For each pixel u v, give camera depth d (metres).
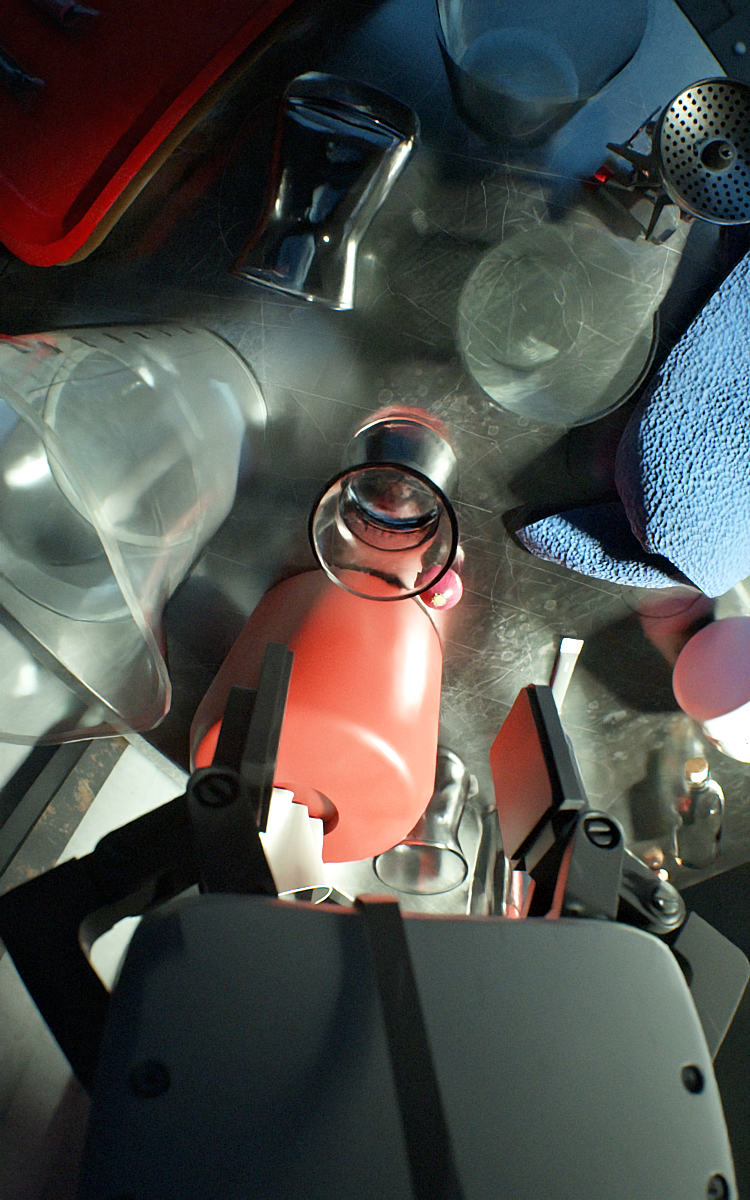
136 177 0.214
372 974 0.078
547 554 0.296
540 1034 0.073
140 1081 0.060
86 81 0.192
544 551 0.295
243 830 0.103
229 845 0.099
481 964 0.083
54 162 0.213
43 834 0.290
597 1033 0.074
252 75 0.202
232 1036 0.067
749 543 0.244
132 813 0.366
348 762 0.242
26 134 0.205
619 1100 0.066
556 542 0.287
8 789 0.323
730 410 0.235
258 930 0.081
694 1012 0.081
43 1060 0.246
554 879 0.124
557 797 0.123
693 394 0.239
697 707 0.284
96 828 0.333
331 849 0.276
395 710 0.251
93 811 0.338
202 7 0.173
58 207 0.225
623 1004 0.080
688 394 0.240
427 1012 0.074
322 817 0.267
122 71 0.190
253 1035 0.067
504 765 0.155
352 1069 0.065
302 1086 0.062
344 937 0.083
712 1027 0.091
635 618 0.324
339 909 0.089
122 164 0.212
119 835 0.100
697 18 0.611
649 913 0.109
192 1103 0.058
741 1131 0.559
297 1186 0.052
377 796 0.251
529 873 0.130
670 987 0.084
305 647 0.263
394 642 0.288
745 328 0.221
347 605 0.296
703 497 0.238
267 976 0.075
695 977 0.100
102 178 0.217
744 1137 0.550
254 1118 0.058
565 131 0.202
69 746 0.371
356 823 0.260
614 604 0.321
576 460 0.282
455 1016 0.074
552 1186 0.054
